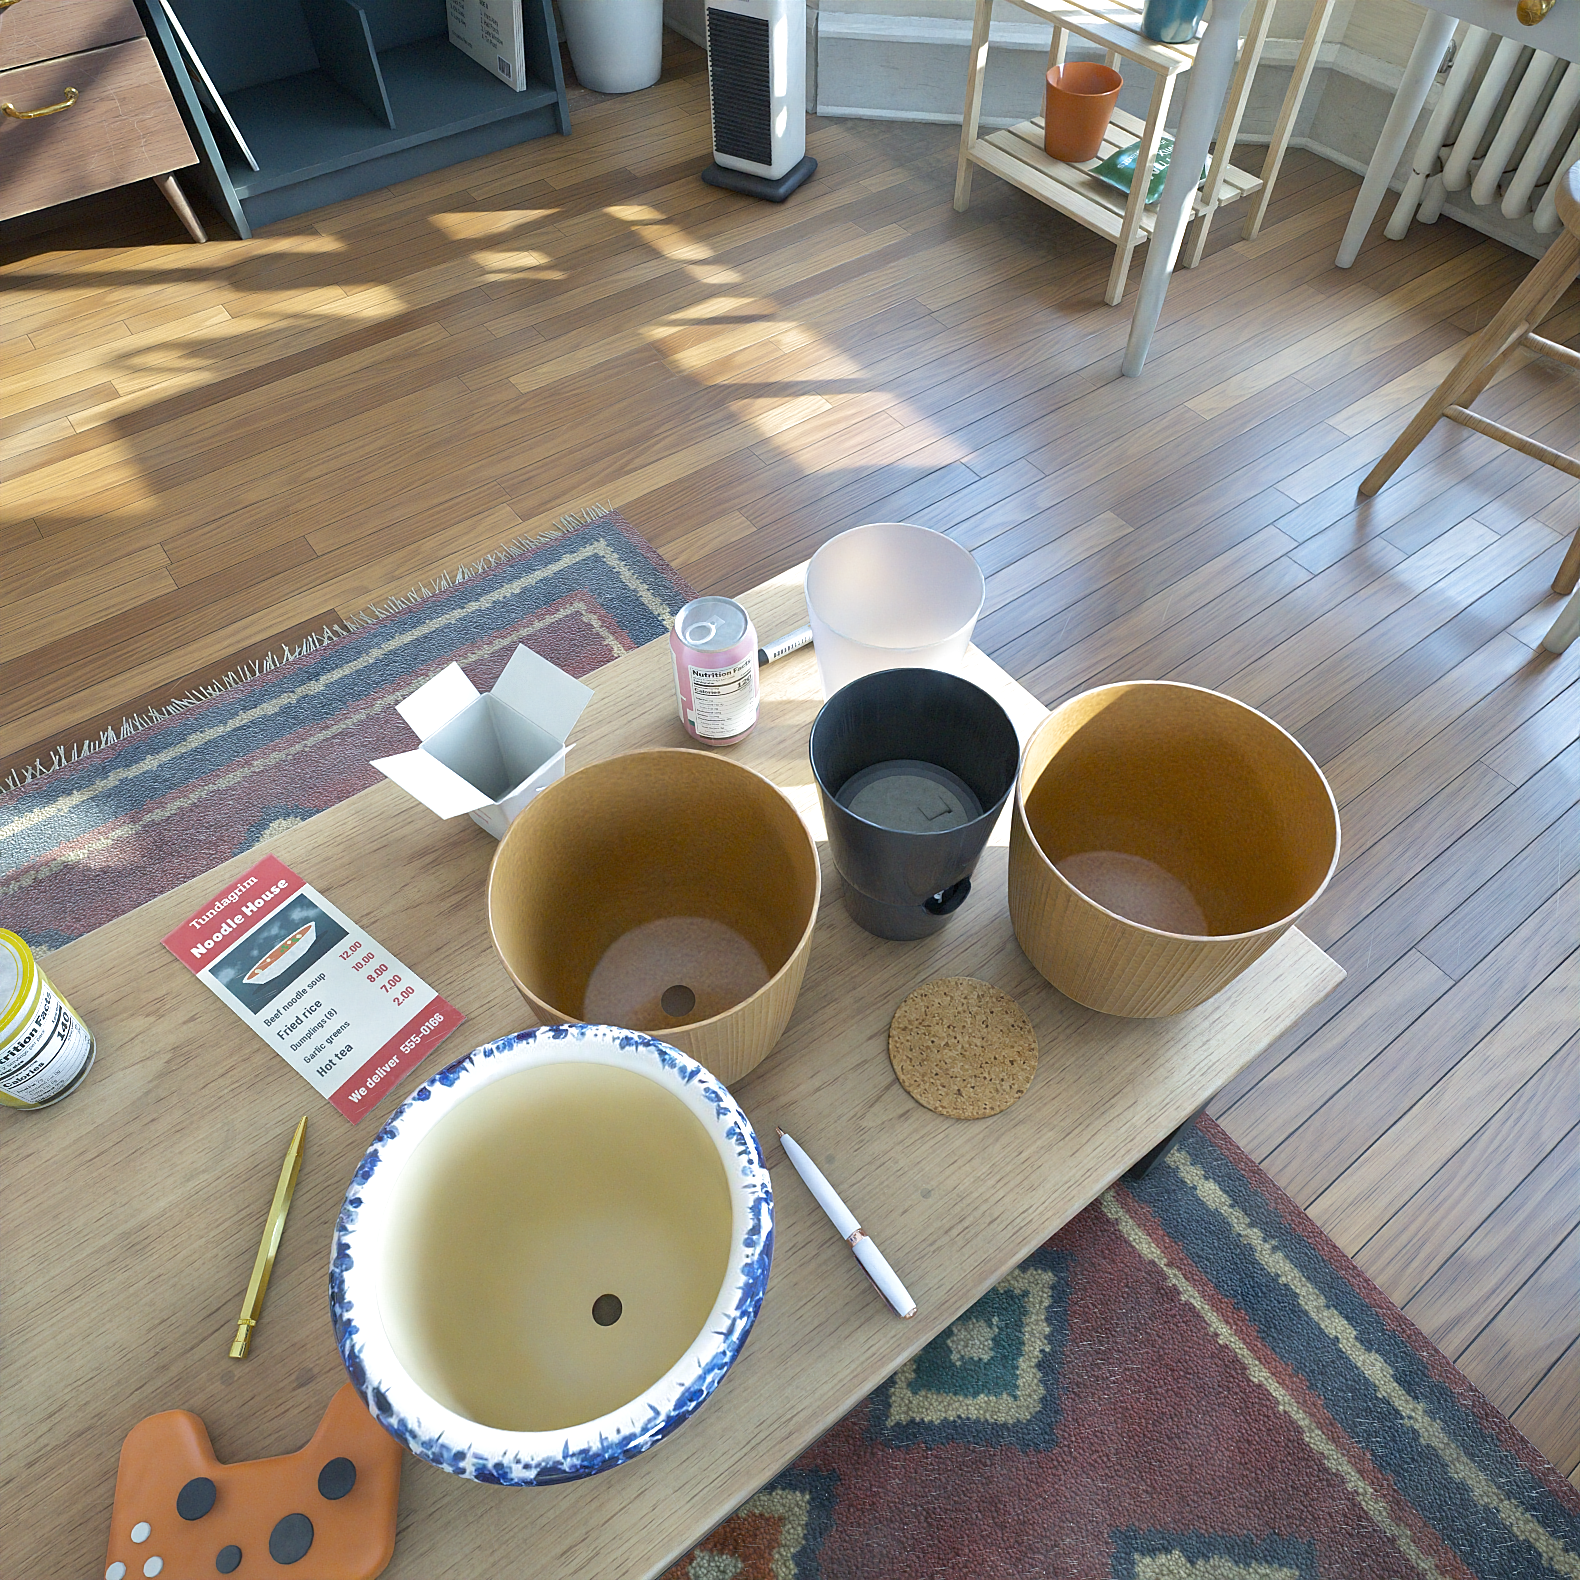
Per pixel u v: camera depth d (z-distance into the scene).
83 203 2.281
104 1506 0.606
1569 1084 1.202
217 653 1.562
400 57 2.475
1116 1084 0.744
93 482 1.774
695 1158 0.615
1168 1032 0.766
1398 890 1.342
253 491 1.762
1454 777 1.440
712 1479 0.614
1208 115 1.592
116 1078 0.746
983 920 0.816
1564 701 1.514
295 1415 0.631
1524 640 1.580
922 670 0.730
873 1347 0.652
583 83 2.577
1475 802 1.417
